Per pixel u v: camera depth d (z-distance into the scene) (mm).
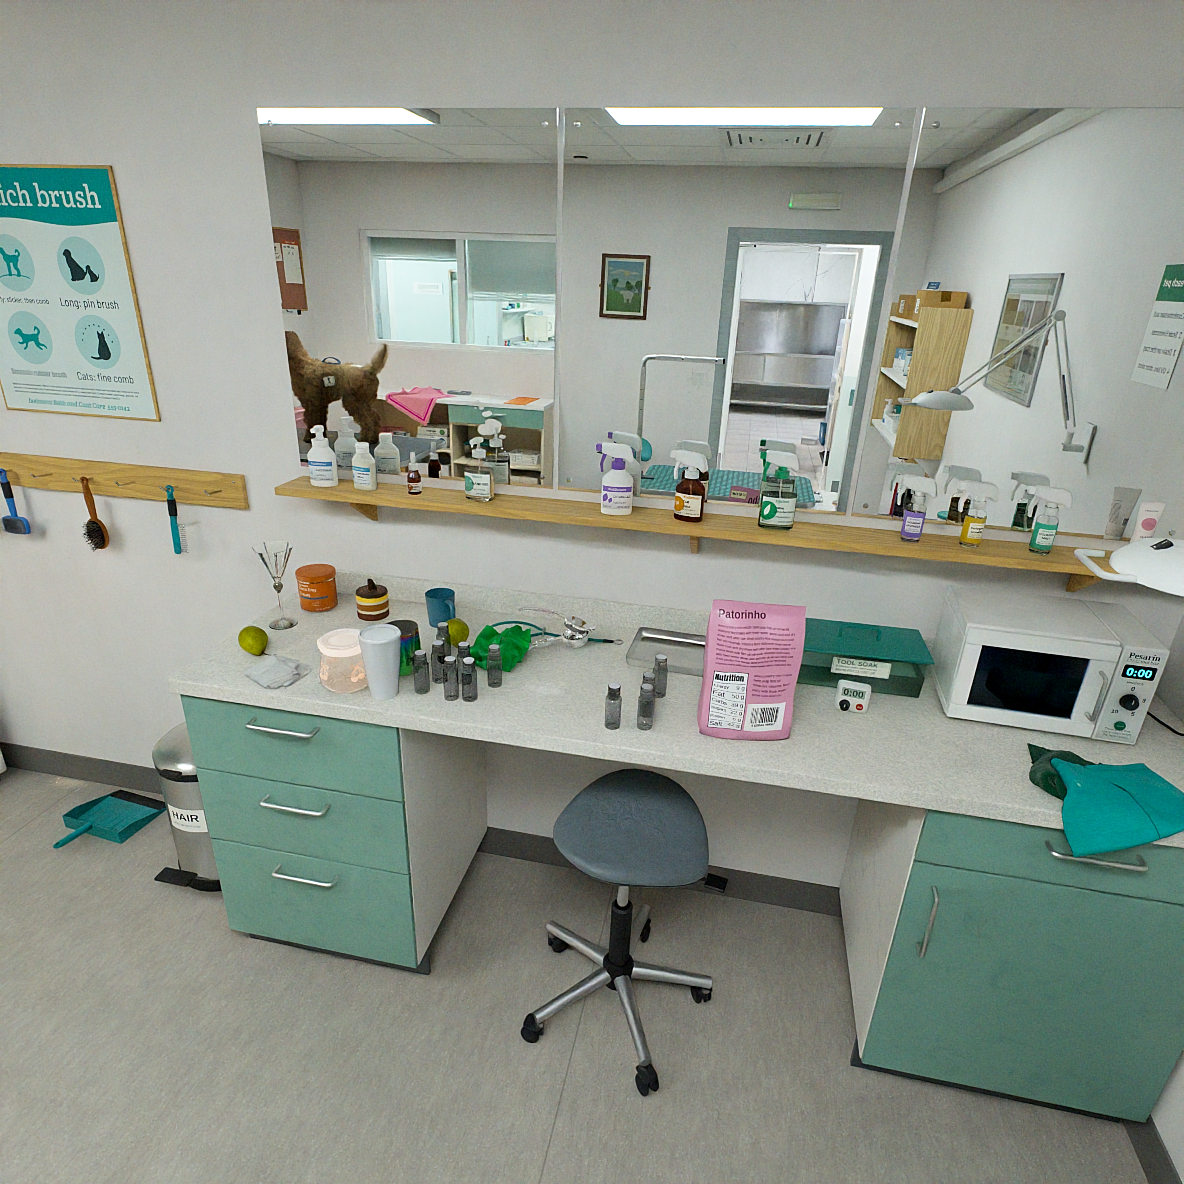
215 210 1865
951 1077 1722
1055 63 1429
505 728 1583
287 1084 1772
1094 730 1604
